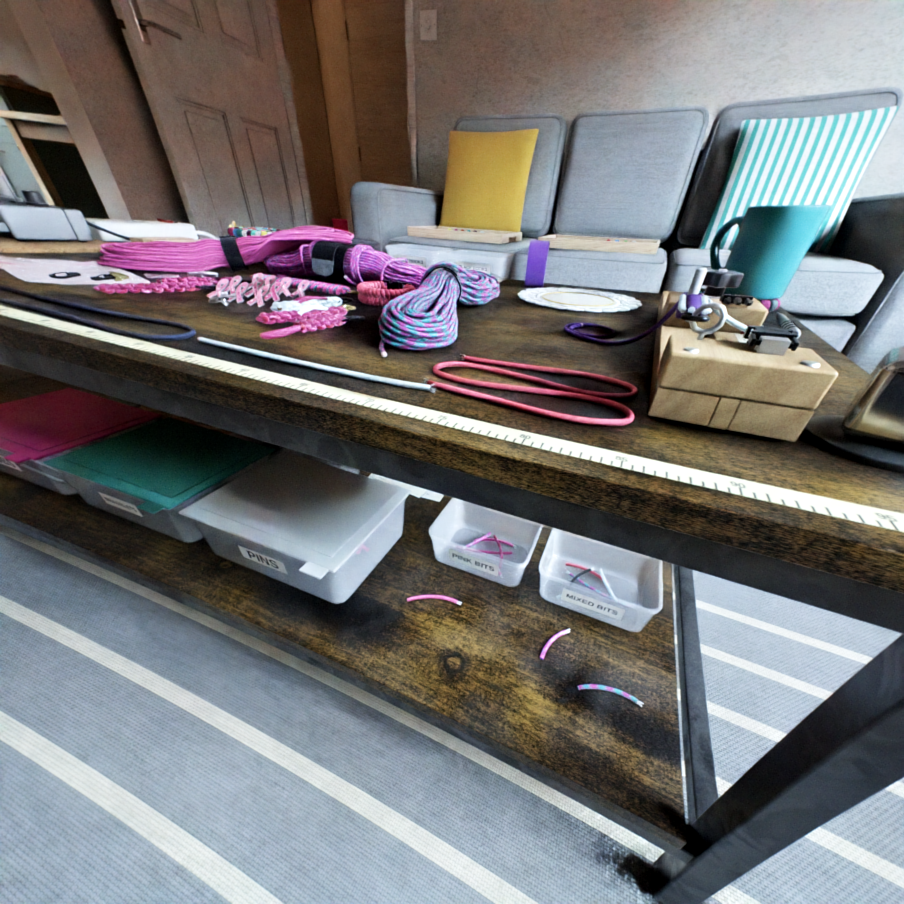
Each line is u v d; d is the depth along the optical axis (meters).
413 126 2.119
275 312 0.379
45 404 0.697
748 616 0.656
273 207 2.379
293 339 0.335
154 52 1.726
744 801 0.276
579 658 0.433
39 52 1.667
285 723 0.490
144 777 0.446
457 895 0.381
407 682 0.402
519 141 1.662
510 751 0.362
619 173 1.656
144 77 1.712
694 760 0.377
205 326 0.349
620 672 0.422
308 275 0.579
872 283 1.120
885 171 1.617
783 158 1.380
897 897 0.407
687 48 1.648
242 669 0.543
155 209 1.984
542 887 0.388
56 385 1.273
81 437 0.616
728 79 1.646
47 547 0.713
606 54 1.737
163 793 0.435
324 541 0.452
